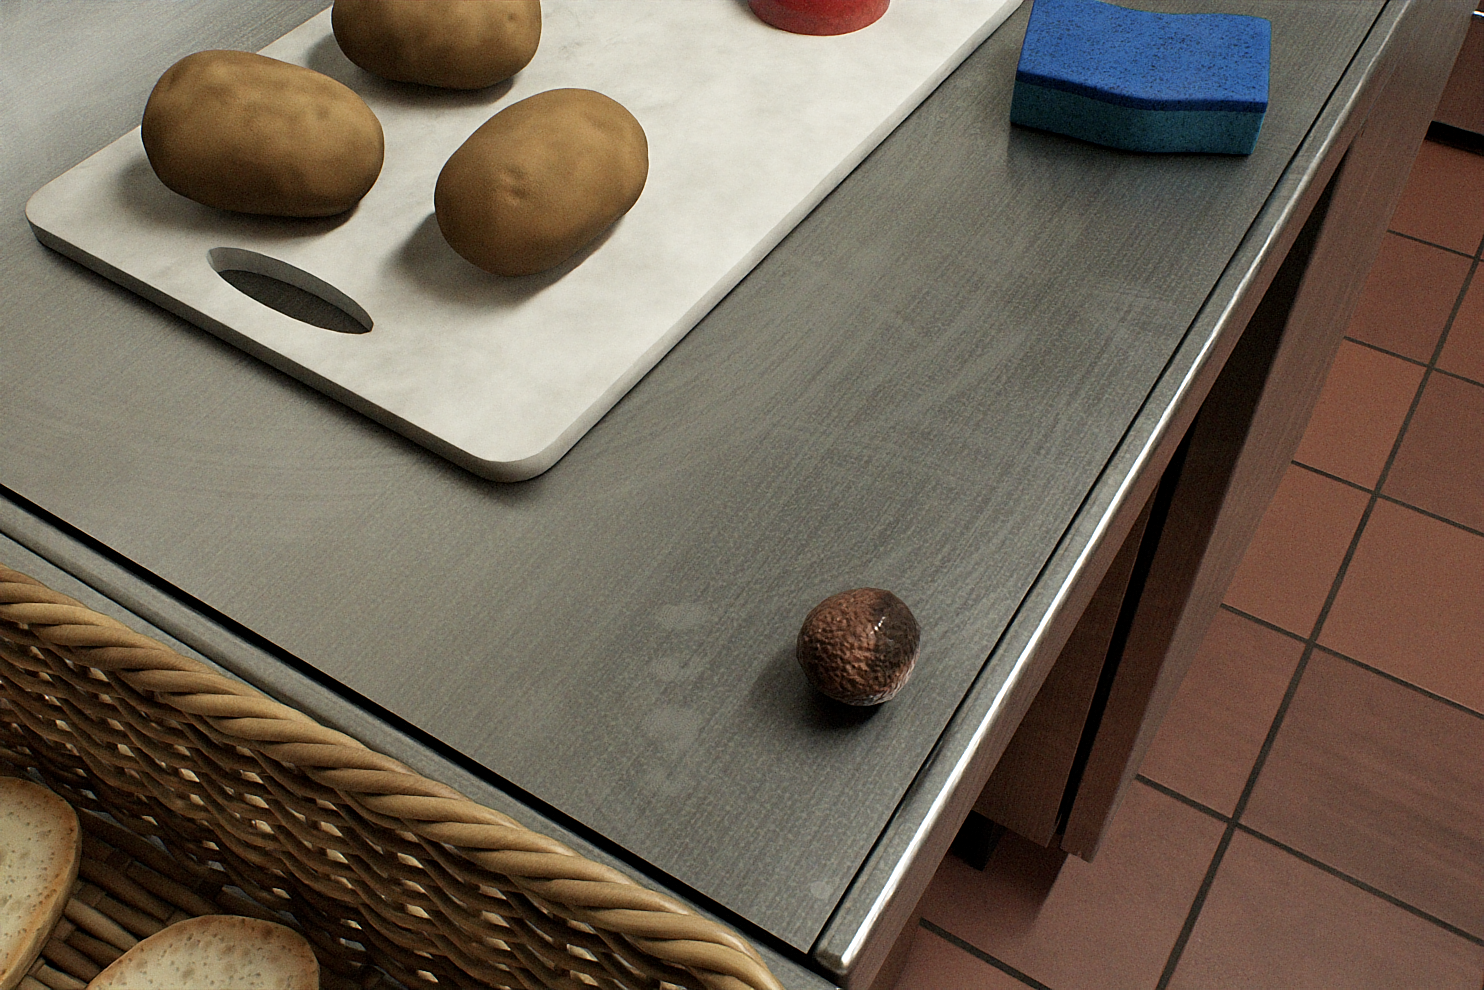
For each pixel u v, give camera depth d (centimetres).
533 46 58.1
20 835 35.5
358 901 33.1
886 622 38.7
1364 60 61.8
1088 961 127.7
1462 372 176.6
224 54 52.6
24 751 38.8
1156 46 58.0
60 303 52.9
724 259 52.0
